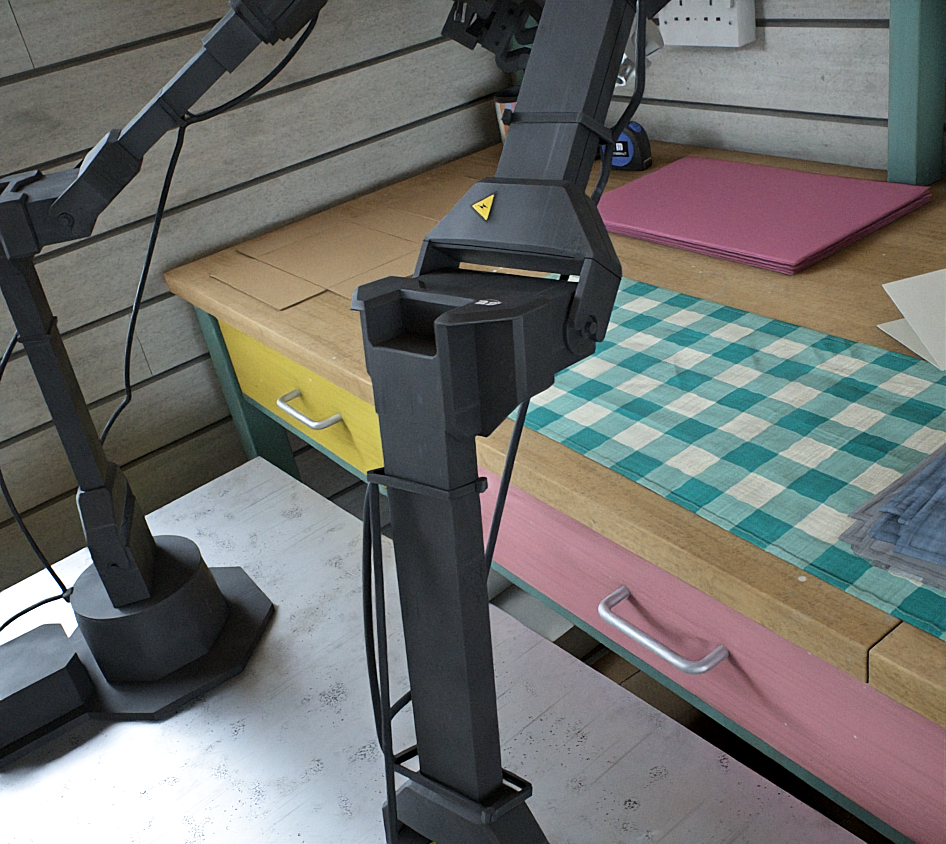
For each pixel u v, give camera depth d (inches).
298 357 47.47
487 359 17.20
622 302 44.06
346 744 32.86
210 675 36.47
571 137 18.70
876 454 31.03
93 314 61.33
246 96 30.96
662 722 31.22
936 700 23.28
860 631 25.00
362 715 33.85
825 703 28.36
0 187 31.45
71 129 57.45
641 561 32.92
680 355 38.93
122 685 36.90
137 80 58.73
